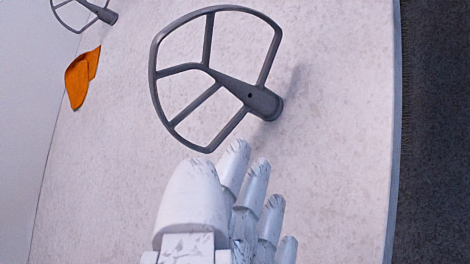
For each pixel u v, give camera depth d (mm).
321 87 337
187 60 485
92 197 551
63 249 576
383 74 300
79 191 586
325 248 290
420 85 1039
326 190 305
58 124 735
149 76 263
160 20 568
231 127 339
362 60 317
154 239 59
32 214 694
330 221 294
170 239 57
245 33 426
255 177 164
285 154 342
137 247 444
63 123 716
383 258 260
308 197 314
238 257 133
